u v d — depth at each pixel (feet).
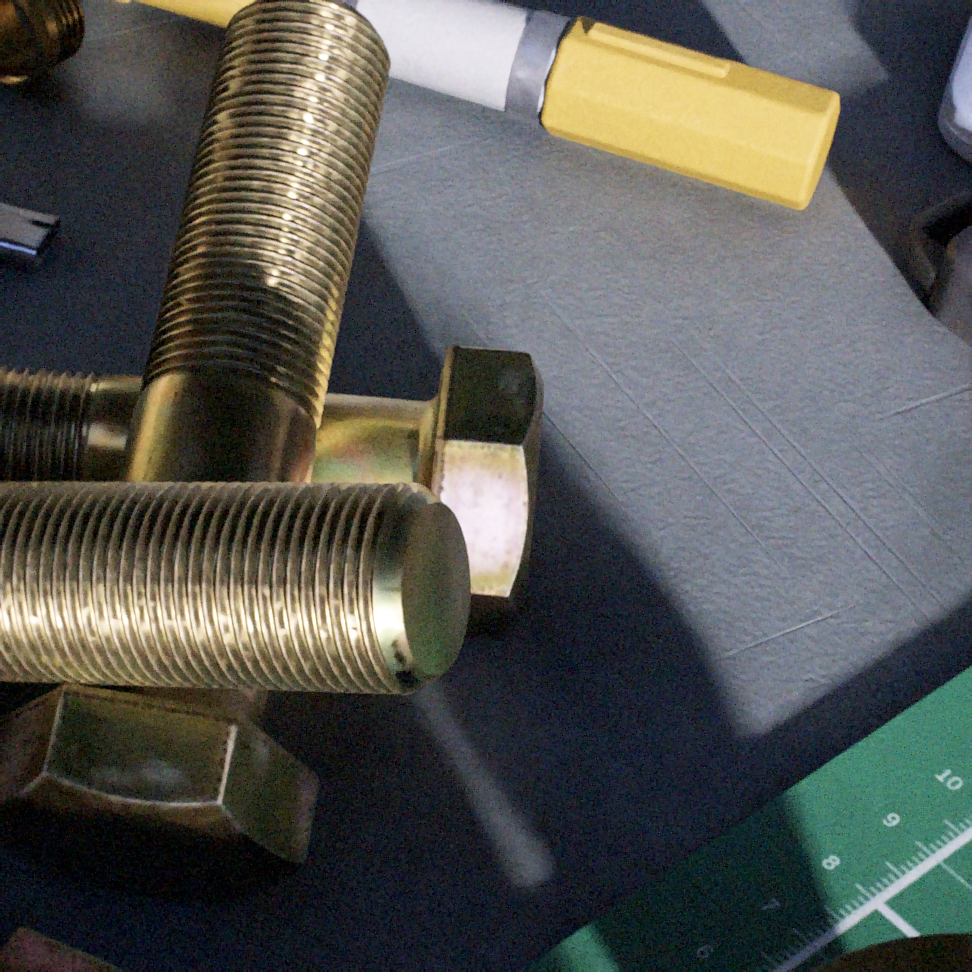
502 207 1.572
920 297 1.562
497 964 1.182
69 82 1.605
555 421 1.444
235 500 1.055
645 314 1.518
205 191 1.240
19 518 1.077
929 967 1.040
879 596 1.379
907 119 1.691
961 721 1.309
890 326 1.539
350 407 1.279
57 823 1.104
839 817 1.255
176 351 1.202
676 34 1.726
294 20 1.274
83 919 1.171
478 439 1.237
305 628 1.020
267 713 1.269
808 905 1.215
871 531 1.414
